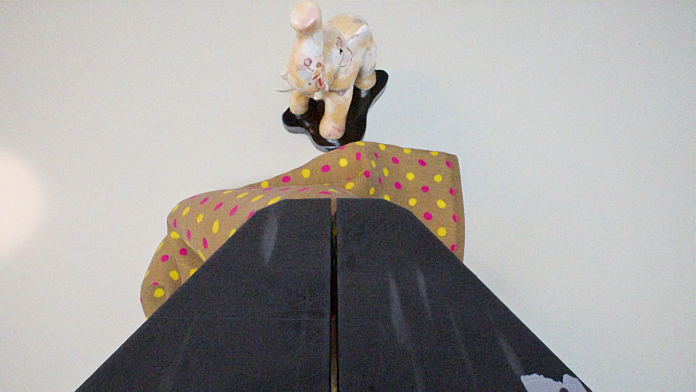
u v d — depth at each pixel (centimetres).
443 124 25.3
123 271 21.8
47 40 26.1
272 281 7.2
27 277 21.5
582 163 24.8
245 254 7.9
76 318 20.9
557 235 23.3
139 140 24.2
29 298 21.2
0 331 20.6
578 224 23.6
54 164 23.5
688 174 24.9
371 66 23.1
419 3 28.2
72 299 21.2
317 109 24.4
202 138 24.4
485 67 26.8
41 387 19.9
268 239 8.3
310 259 7.8
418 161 24.1
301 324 6.4
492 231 23.3
